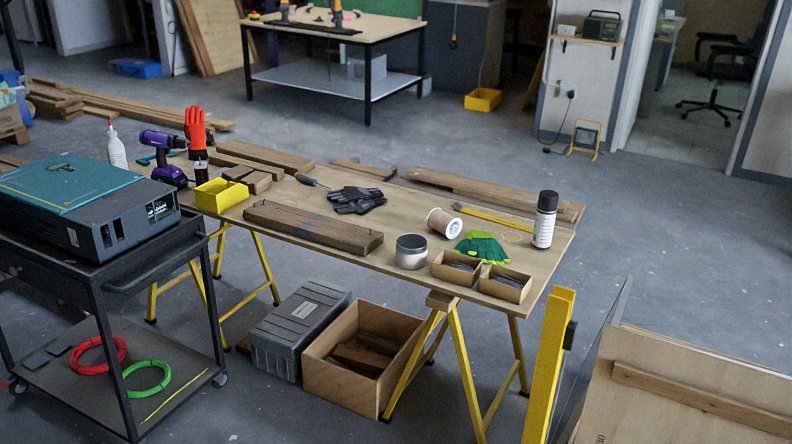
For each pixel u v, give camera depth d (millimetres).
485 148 4840
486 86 6171
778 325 2880
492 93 5955
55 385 2220
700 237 3636
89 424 2224
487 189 3708
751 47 5129
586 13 4506
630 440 1688
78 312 2815
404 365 2416
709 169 4595
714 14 7083
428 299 1816
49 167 2032
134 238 1848
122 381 1893
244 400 2359
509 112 5688
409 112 5598
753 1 6842
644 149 4929
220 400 2354
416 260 1826
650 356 1610
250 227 2061
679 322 2882
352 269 3214
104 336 1786
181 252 1904
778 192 4257
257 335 2418
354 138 4954
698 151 4928
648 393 1635
